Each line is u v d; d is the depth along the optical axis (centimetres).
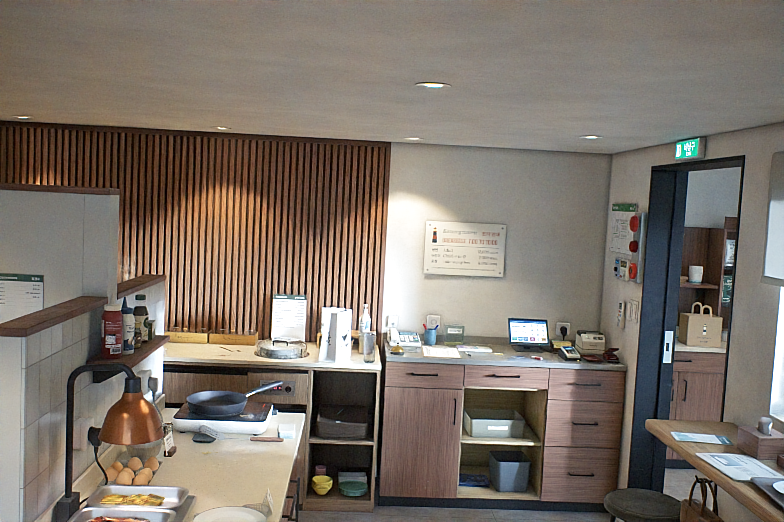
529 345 481.4
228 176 489.5
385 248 495.7
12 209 245.0
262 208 492.1
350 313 453.1
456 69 221.4
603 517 458.8
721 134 348.3
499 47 188.3
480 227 496.3
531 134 397.9
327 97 295.8
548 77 226.7
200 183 489.1
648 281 432.2
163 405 325.6
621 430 457.0
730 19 150.7
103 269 247.8
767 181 307.2
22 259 246.3
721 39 167.8
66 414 207.7
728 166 372.1
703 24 155.7
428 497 460.3
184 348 456.6
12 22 187.8
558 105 284.9
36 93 329.9
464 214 496.8
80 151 482.5
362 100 299.3
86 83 290.6
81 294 248.1
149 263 491.1
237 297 495.6
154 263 490.0
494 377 449.5
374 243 497.1
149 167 485.3
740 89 229.8
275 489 243.0
